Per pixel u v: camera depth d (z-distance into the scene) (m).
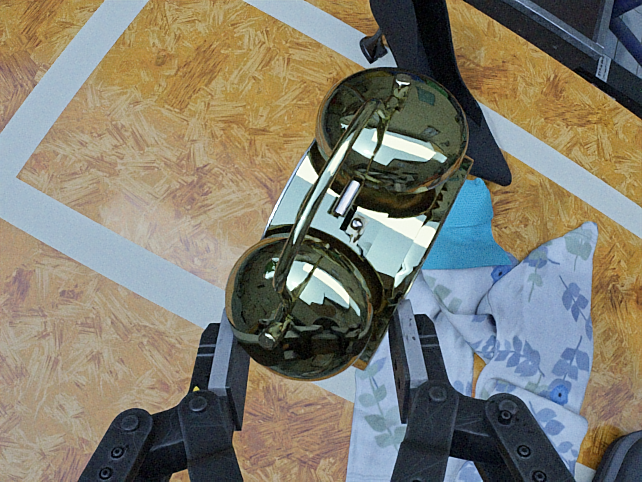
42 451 0.399
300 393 0.459
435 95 0.150
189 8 0.519
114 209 0.458
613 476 0.470
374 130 0.142
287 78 0.525
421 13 0.492
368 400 0.469
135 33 0.500
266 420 0.447
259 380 0.454
